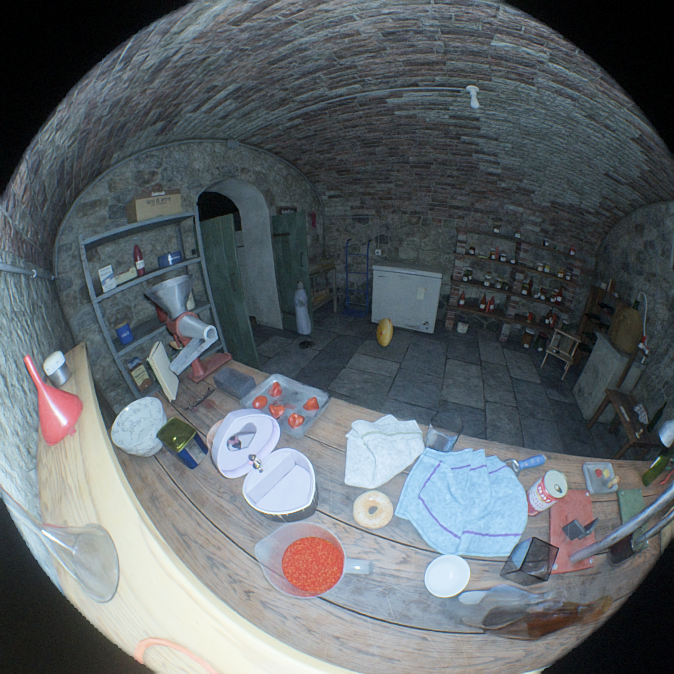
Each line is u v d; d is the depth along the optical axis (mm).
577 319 2152
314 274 2801
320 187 2807
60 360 185
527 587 153
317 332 2967
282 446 532
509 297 2450
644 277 723
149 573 51
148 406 528
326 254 3588
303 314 2377
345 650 122
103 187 614
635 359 841
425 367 2245
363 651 119
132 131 417
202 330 568
